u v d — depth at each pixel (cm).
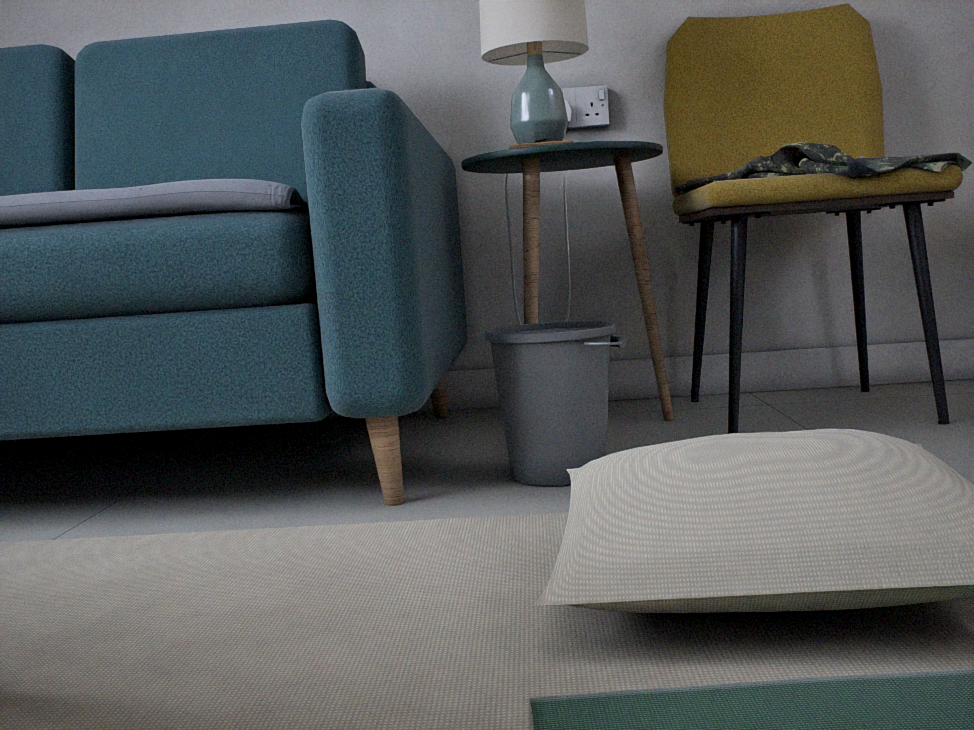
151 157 177.3
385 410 127.0
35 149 179.4
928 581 72.4
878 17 201.2
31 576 110.8
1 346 129.6
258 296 126.9
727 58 198.4
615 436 173.3
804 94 197.3
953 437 153.4
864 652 75.6
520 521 119.6
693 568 76.8
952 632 78.2
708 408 195.8
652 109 206.1
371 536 117.5
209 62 179.3
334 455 173.8
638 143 164.9
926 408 179.4
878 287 208.6
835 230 207.5
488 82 207.1
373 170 122.0
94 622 94.3
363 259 123.5
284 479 156.7
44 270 126.7
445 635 84.9
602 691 72.0
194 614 94.6
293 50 178.5
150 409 129.7
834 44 195.8
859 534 76.3
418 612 90.9
